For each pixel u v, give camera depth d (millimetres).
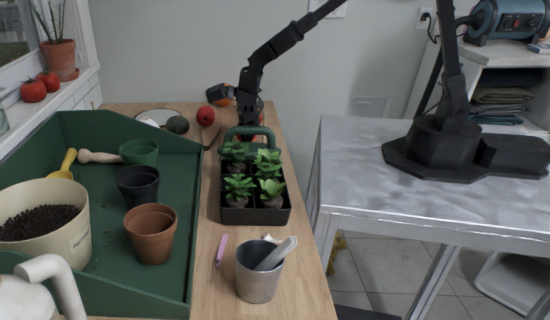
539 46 1659
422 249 1929
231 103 1274
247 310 543
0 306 290
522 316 1560
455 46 662
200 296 571
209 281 595
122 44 1241
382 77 2263
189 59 1248
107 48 1254
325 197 705
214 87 882
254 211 680
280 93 1284
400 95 2315
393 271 1813
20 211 666
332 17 1124
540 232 593
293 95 1283
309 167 1443
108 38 1234
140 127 930
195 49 1227
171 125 1041
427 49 2121
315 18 720
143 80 1308
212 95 867
